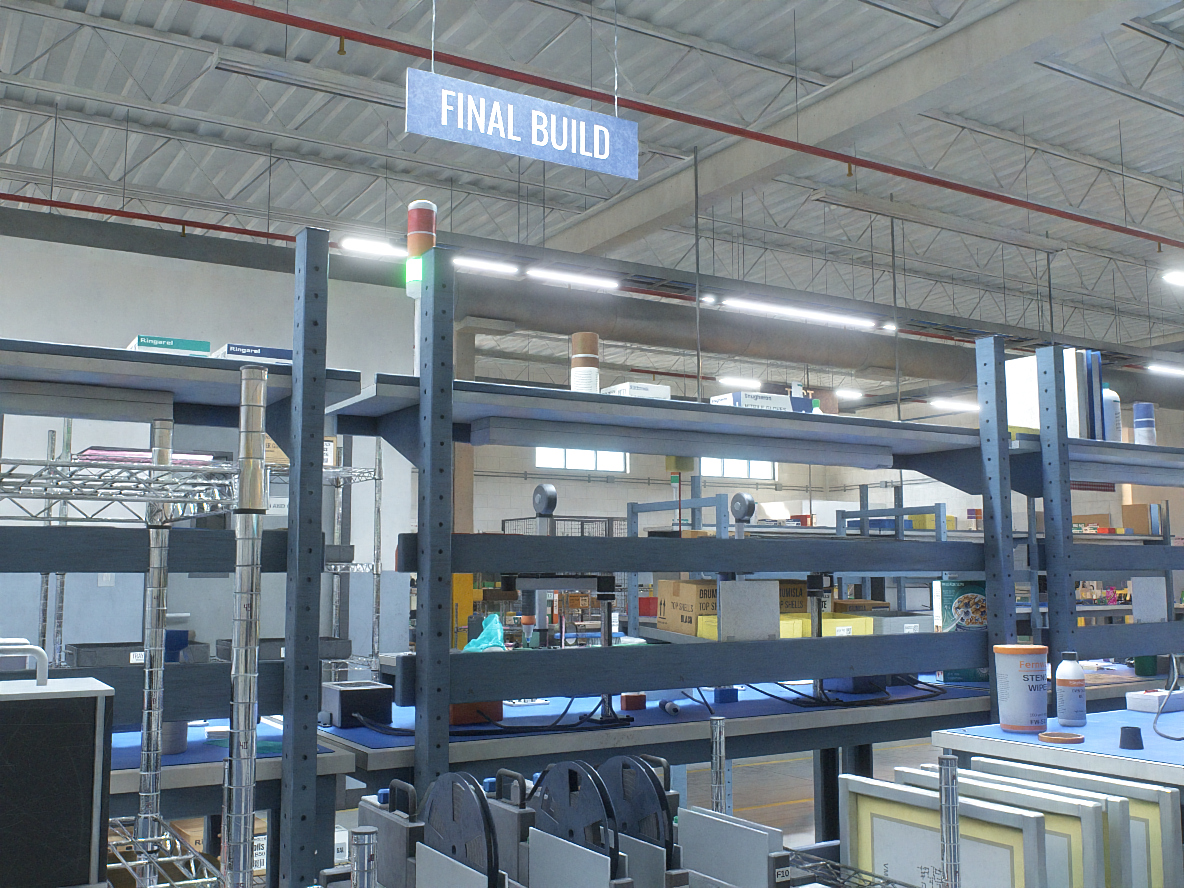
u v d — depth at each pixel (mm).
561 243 9543
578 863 1397
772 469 21352
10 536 1820
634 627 5454
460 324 9361
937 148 9196
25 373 1917
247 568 1075
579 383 2662
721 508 4916
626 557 2426
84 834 1080
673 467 2843
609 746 2357
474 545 2244
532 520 18485
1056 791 1901
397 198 10437
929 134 8822
